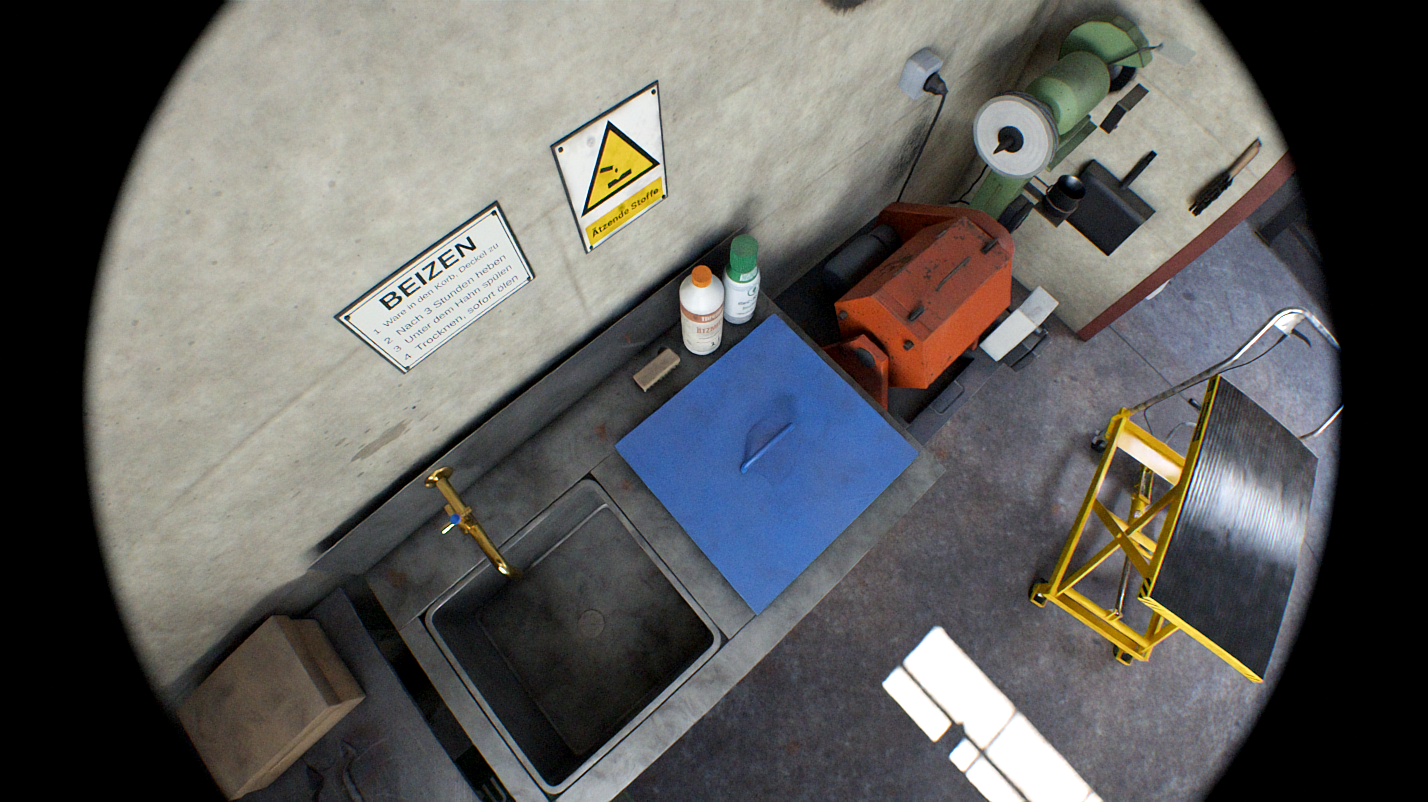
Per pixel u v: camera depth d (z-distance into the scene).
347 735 0.846
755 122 0.848
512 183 0.603
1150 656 1.718
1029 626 1.759
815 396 1.057
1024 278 2.174
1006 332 1.324
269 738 0.734
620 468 1.031
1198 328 2.157
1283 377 2.088
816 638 1.747
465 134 0.513
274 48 0.334
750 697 1.685
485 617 1.131
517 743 0.875
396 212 0.521
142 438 0.462
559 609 1.139
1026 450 1.966
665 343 1.120
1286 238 2.363
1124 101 1.252
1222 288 2.232
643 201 0.795
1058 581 1.667
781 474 1.005
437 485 0.893
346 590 1.015
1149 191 1.539
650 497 1.014
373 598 1.131
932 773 1.608
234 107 0.342
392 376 0.691
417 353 0.690
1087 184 1.639
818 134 1.022
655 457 1.012
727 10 0.625
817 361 1.082
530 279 0.741
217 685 0.755
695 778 1.603
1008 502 1.901
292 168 0.412
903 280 1.074
